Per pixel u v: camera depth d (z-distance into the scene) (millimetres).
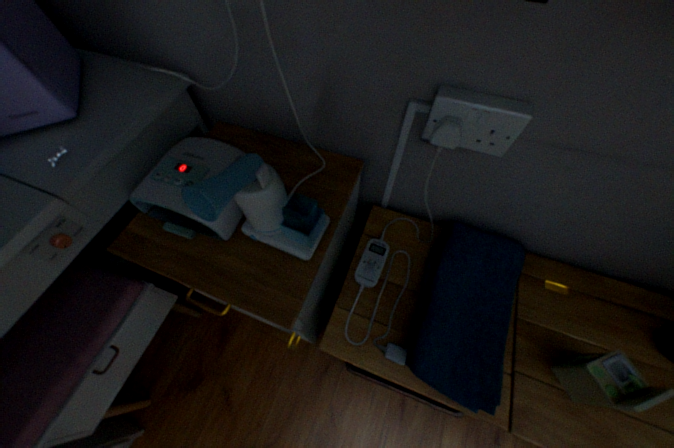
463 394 502
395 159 582
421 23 364
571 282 634
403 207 744
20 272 435
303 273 482
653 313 596
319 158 619
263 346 1008
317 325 808
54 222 455
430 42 379
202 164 495
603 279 636
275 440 869
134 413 913
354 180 585
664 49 299
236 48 479
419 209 724
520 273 655
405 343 576
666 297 612
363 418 893
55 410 572
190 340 1024
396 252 676
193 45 541
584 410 512
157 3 491
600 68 334
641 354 556
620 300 611
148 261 500
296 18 420
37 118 485
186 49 557
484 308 578
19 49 429
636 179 434
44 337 616
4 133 484
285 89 516
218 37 503
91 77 592
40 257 452
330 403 915
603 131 393
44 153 479
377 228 717
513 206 586
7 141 496
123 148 510
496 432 867
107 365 637
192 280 480
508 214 613
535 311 603
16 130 488
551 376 540
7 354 600
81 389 613
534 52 345
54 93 472
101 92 564
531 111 386
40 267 459
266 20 419
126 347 719
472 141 448
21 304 450
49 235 454
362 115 531
